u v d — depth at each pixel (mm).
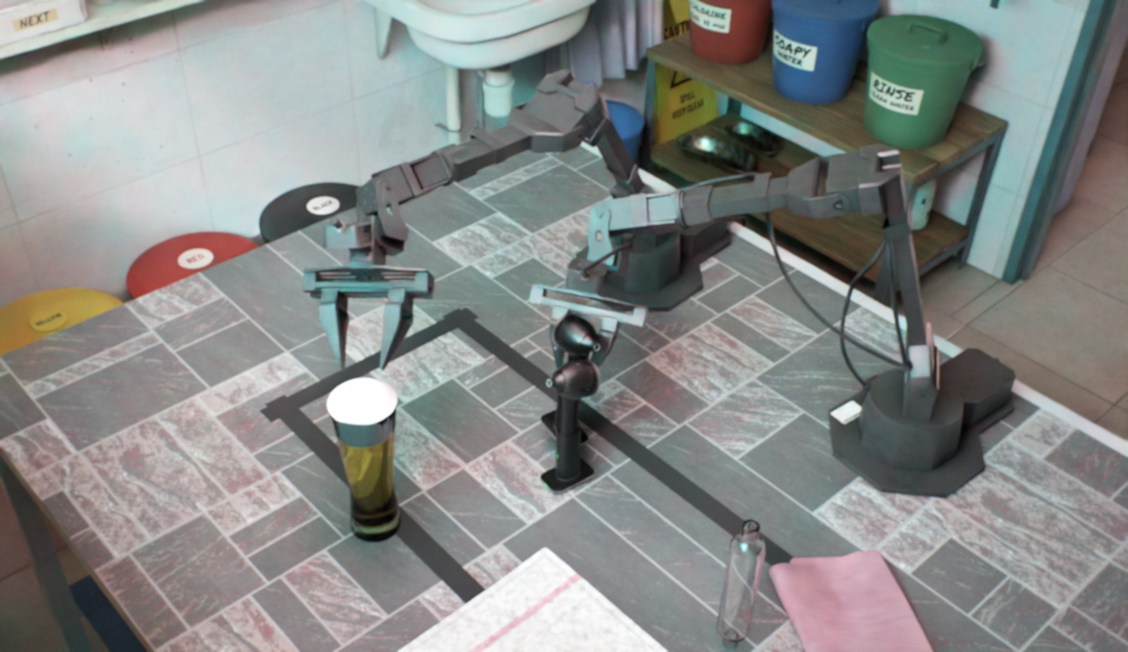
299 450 1597
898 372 1628
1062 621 1406
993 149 2987
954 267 3233
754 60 3176
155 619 1376
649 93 3295
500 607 1396
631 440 1628
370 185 1396
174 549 1458
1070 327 3036
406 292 1366
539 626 1376
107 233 2539
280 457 1586
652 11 3265
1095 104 3246
